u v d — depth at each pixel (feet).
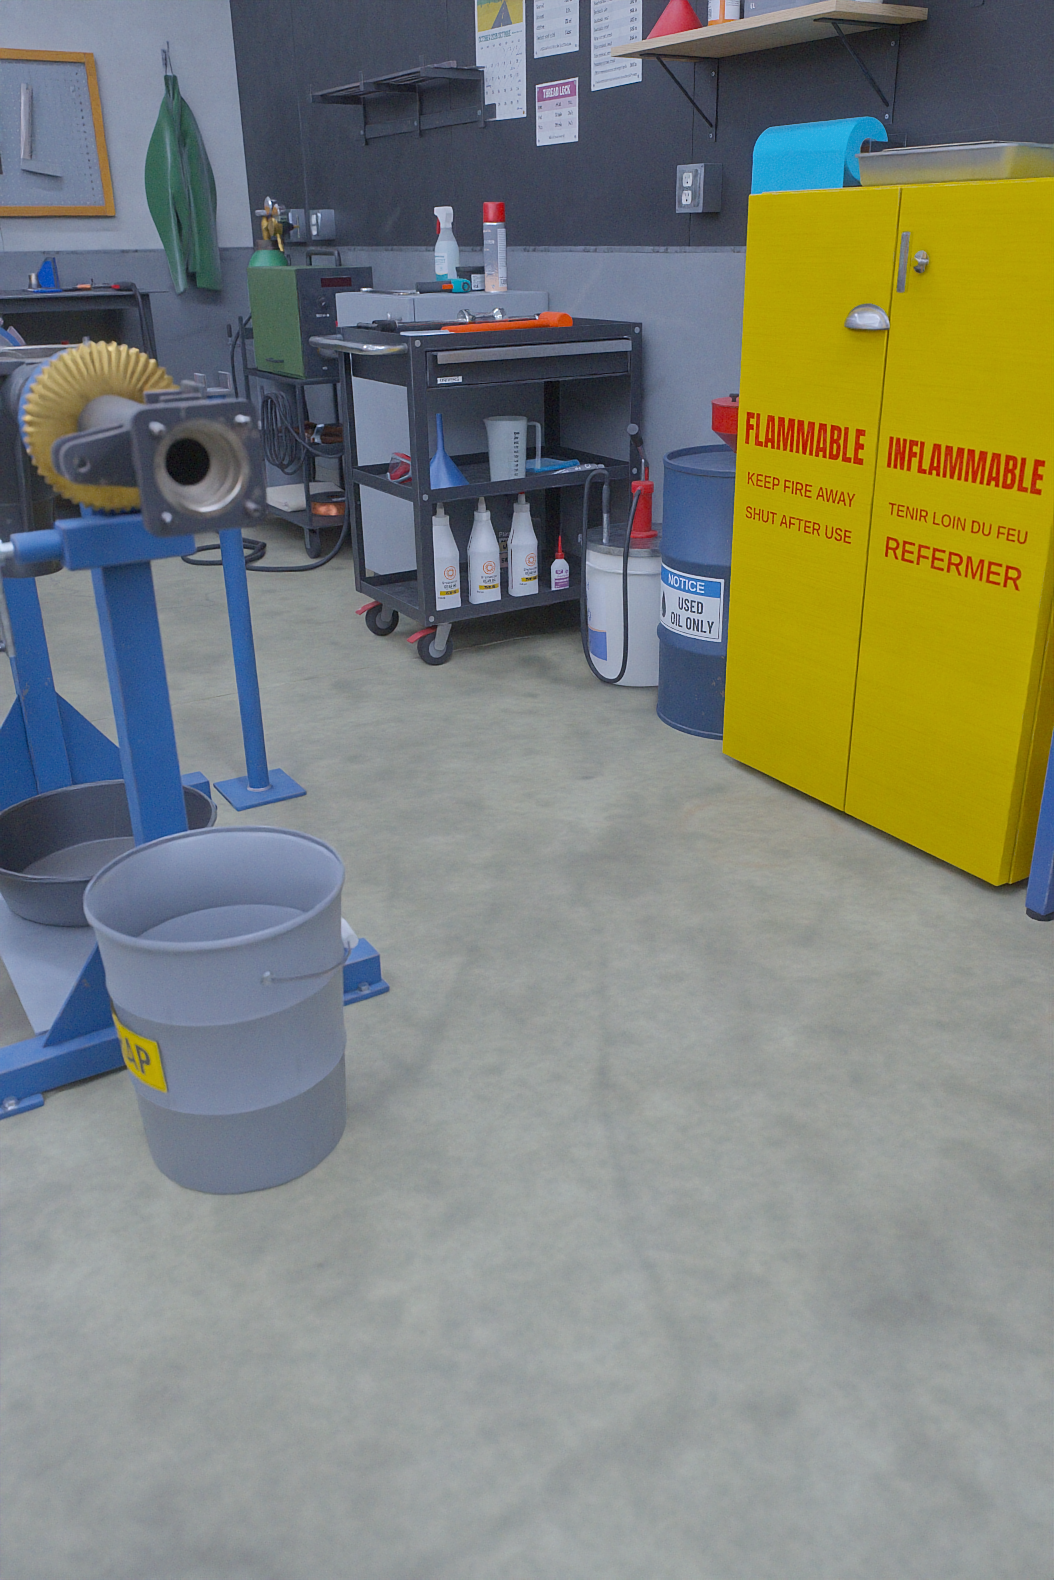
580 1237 4.767
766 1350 4.274
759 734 8.559
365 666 11.136
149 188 17.198
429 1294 4.521
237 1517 3.743
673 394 10.904
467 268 12.361
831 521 7.533
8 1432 4.022
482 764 9.037
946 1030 5.962
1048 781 6.622
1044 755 6.883
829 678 7.854
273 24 15.969
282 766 9.057
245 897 5.424
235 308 18.340
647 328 11.001
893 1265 4.616
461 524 12.493
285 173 16.682
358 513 11.635
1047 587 6.408
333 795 8.573
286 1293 4.535
